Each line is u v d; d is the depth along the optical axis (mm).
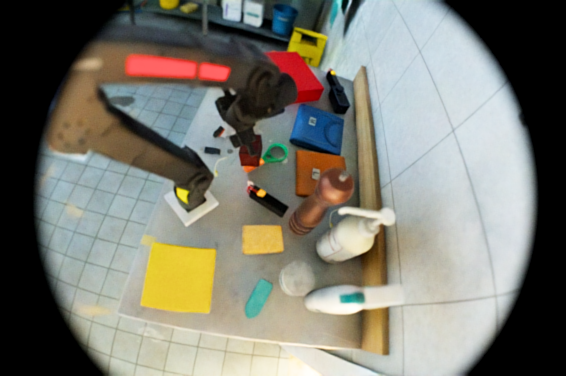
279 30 2200
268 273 508
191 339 1104
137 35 175
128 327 1046
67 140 175
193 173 405
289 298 495
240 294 474
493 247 275
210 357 1088
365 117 744
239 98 372
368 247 437
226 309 454
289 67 779
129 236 1245
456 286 319
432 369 310
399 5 665
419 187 457
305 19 2430
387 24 742
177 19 2305
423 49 514
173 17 2310
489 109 314
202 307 423
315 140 692
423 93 495
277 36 2214
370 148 665
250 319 457
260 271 506
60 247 1102
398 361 388
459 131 375
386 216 361
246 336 441
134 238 1248
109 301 1073
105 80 176
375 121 713
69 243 1129
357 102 841
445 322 319
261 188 600
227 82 284
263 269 509
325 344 469
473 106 349
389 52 697
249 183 557
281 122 725
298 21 2460
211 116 666
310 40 2339
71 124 167
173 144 360
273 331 457
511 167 267
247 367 1109
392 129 605
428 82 482
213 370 1064
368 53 878
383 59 733
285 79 392
